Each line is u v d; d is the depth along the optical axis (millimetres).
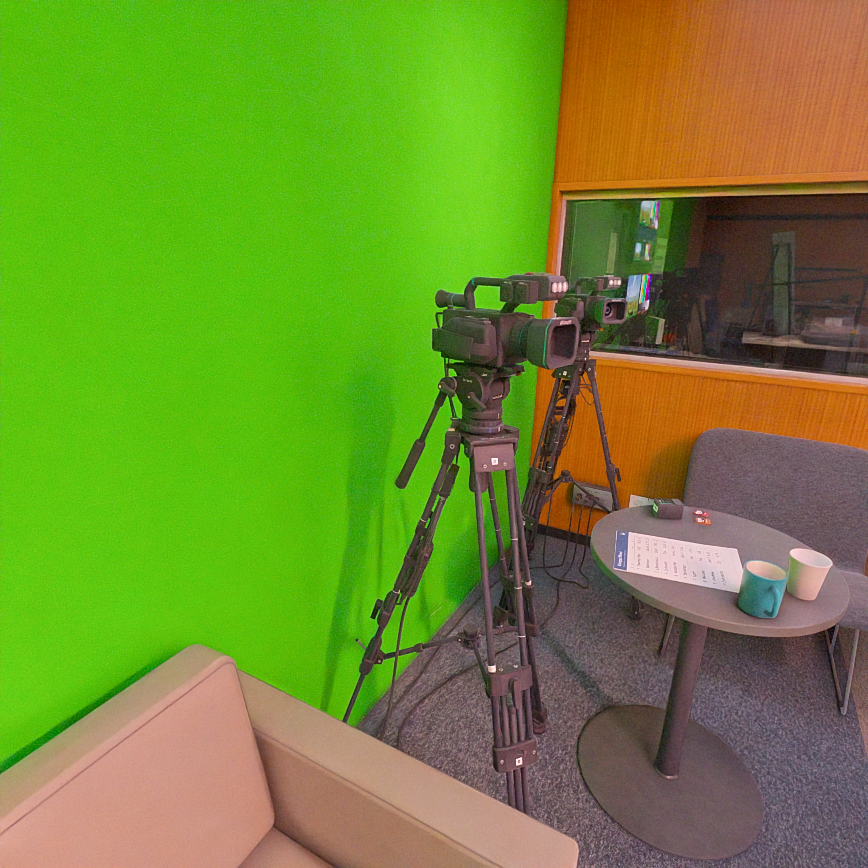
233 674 945
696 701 1910
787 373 2348
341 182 1276
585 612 2377
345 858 966
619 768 1635
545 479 2118
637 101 2296
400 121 1435
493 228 2052
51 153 753
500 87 1906
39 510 818
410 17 1398
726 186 2271
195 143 938
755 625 1137
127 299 880
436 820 848
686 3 2133
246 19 984
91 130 792
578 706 1875
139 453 944
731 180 2207
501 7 1814
